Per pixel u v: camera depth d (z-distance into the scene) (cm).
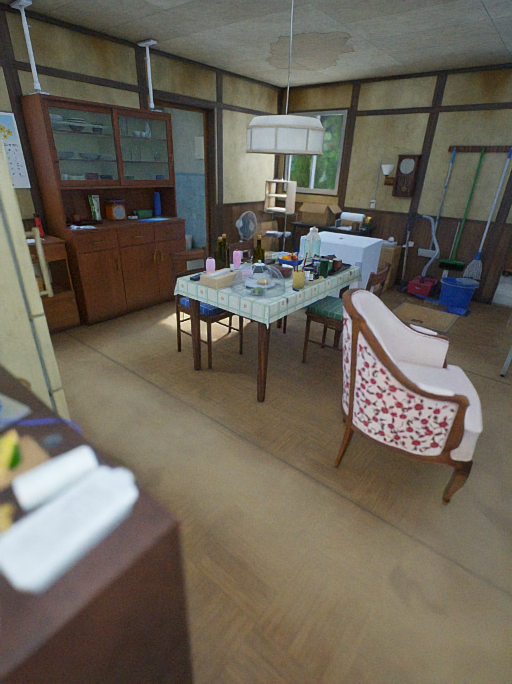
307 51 352.0
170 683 88.6
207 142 464.6
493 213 415.3
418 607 134.7
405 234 482.2
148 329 348.4
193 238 683.4
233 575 142.9
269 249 589.6
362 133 475.2
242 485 183.1
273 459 199.9
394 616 131.7
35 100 277.5
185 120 601.8
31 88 296.1
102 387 257.4
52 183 303.2
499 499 180.5
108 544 65.0
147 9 267.9
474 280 433.1
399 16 263.9
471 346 338.2
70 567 61.1
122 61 343.9
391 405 157.0
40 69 296.3
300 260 279.2
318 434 219.9
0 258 138.7
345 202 519.6
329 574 144.5
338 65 396.3
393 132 452.2
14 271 143.7
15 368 155.3
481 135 399.2
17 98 290.6
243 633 125.3
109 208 363.6
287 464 196.9
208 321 266.9
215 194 484.8
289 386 266.6
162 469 190.8
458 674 117.1
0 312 144.3
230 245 316.3
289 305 224.8
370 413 167.0
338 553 152.5
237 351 313.6
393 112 444.5
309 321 281.6
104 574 60.3
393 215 484.4
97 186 326.2
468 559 152.0
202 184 624.5
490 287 441.2
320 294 253.6
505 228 412.9
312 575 143.9
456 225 442.3
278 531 160.7
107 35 325.7
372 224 505.8
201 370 283.0
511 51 330.4
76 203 349.1
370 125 466.1
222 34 314.1
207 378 272.8
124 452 201.0
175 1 252.8
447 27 280.8
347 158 497.2
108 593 60.2
